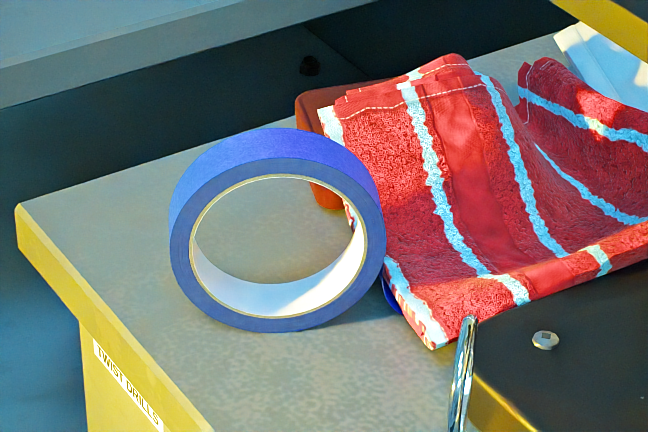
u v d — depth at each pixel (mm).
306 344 773
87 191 871
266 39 1721
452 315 753
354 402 741
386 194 818
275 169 726
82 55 904
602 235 817
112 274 813
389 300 780
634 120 836
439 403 742
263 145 731
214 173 727
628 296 759
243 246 835
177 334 777
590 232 822
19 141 1552
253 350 769
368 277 765
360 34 1655
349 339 777
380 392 747
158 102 1615
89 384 940
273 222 852
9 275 1385
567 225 826
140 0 938
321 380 753
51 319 1339
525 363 719
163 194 870
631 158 838
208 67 1672
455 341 755
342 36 1686
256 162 723
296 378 753
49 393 1266
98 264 820
